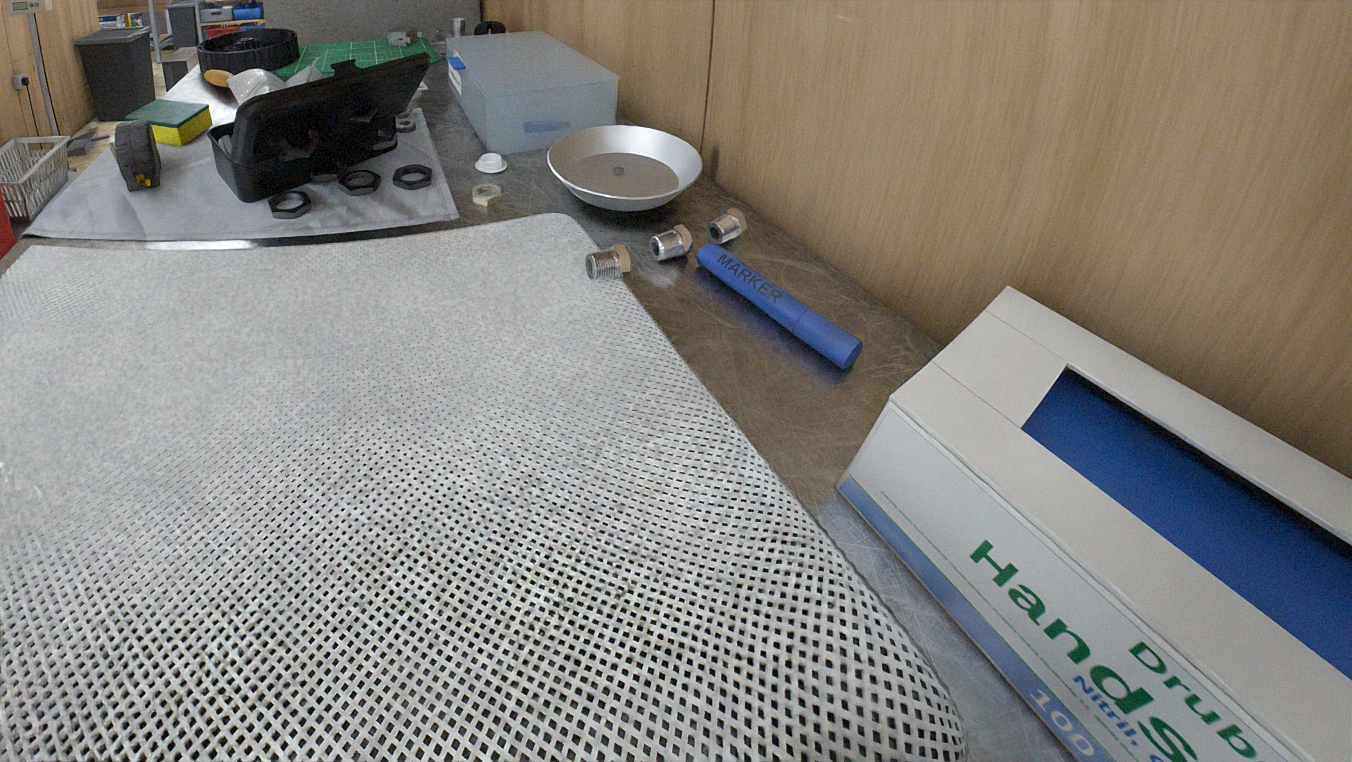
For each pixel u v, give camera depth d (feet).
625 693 0.244
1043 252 0.474
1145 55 0.354
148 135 1.393
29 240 1.007
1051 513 0.192
